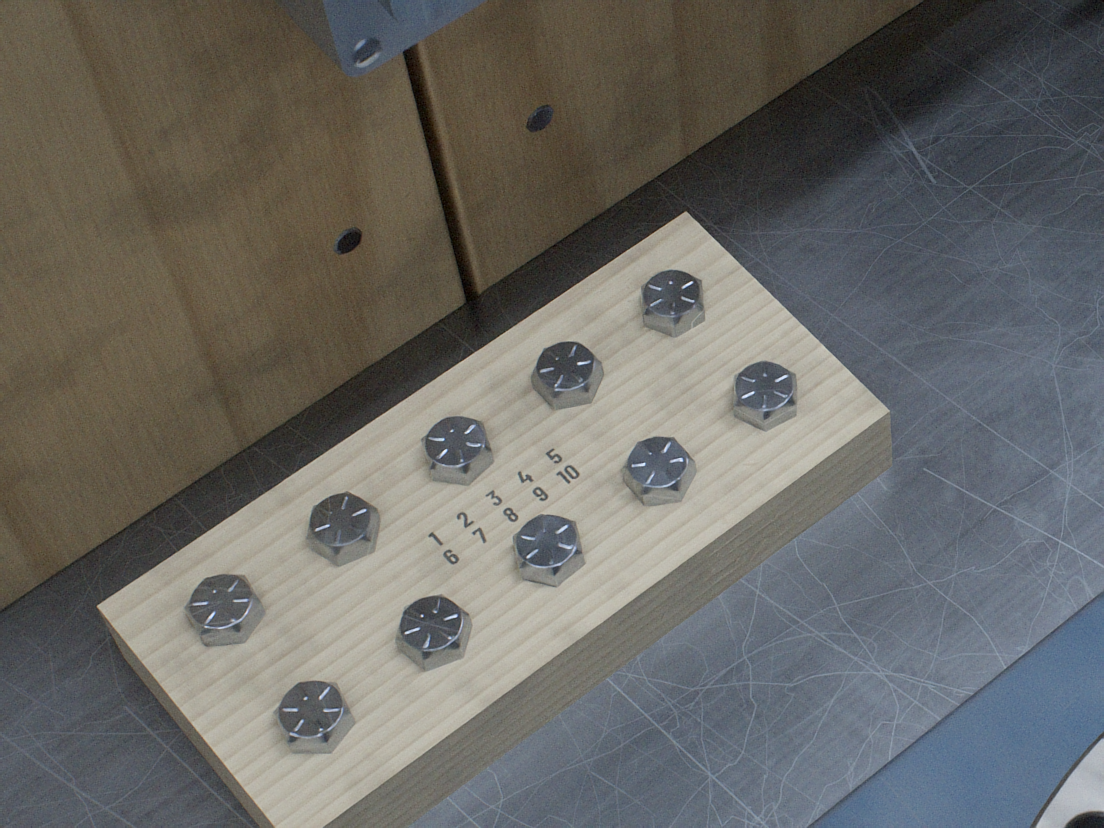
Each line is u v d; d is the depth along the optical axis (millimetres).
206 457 707
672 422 692
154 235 638
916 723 676
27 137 590
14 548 676
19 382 638
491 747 661
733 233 757
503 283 746
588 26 703
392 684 649
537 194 734
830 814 649
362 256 698
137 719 670
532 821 659
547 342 704
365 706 645
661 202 762
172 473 701
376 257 703
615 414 692
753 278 717
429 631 649
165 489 703
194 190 638
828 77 789
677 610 684
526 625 658
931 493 713
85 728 669
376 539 670
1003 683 669
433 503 676
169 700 651
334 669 650
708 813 661
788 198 764
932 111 783
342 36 555
